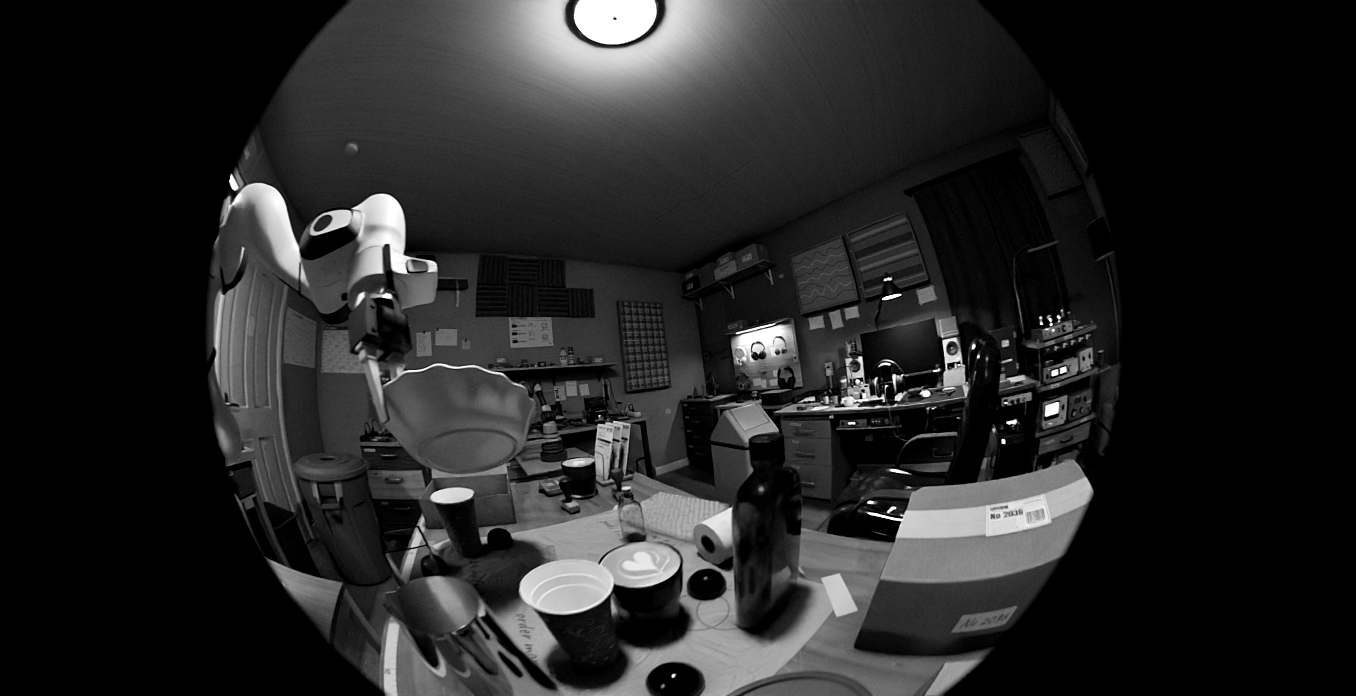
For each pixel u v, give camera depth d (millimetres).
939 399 1057
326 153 510
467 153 1158
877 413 1467
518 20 508
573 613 125
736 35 723
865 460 1890
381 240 218
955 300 1304
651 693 88
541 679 75
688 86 1037
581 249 2719
